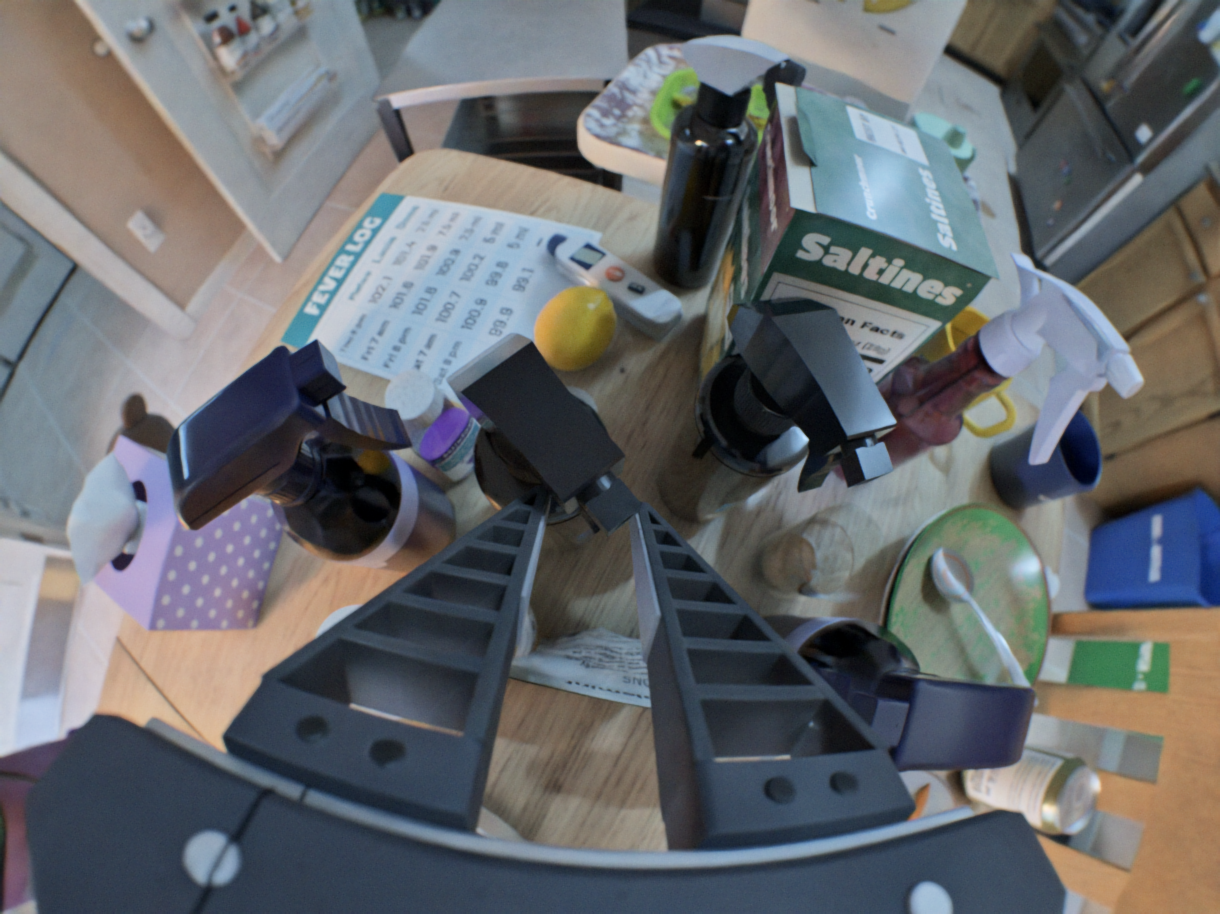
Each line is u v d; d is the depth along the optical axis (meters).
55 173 0.573
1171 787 0.149
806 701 0.070
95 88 0.553
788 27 0.561
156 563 0.216
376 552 0.228
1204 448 0.606
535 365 0.146
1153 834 0.141
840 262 0.178
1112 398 0.948
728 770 0.053
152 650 0.307
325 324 0.410
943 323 0.191
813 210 0.157
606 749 0.303
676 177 0.301
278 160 1.143
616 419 0.380
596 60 0.868
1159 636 0.214
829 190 0.160
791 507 0.358
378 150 1.541
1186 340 0.653
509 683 0.318
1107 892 0.146
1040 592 0.279
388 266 0.430
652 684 0.088
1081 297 0.133
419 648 0.069
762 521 0.355
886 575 0.339
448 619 0.080
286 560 0.342
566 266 0.403
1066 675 0.924
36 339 1.348
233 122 0.898
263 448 0.136
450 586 0.094
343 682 0.068
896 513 0.355
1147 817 0.155
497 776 0.295
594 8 0.988
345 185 1.480
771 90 0.213
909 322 0.199
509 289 0.418
